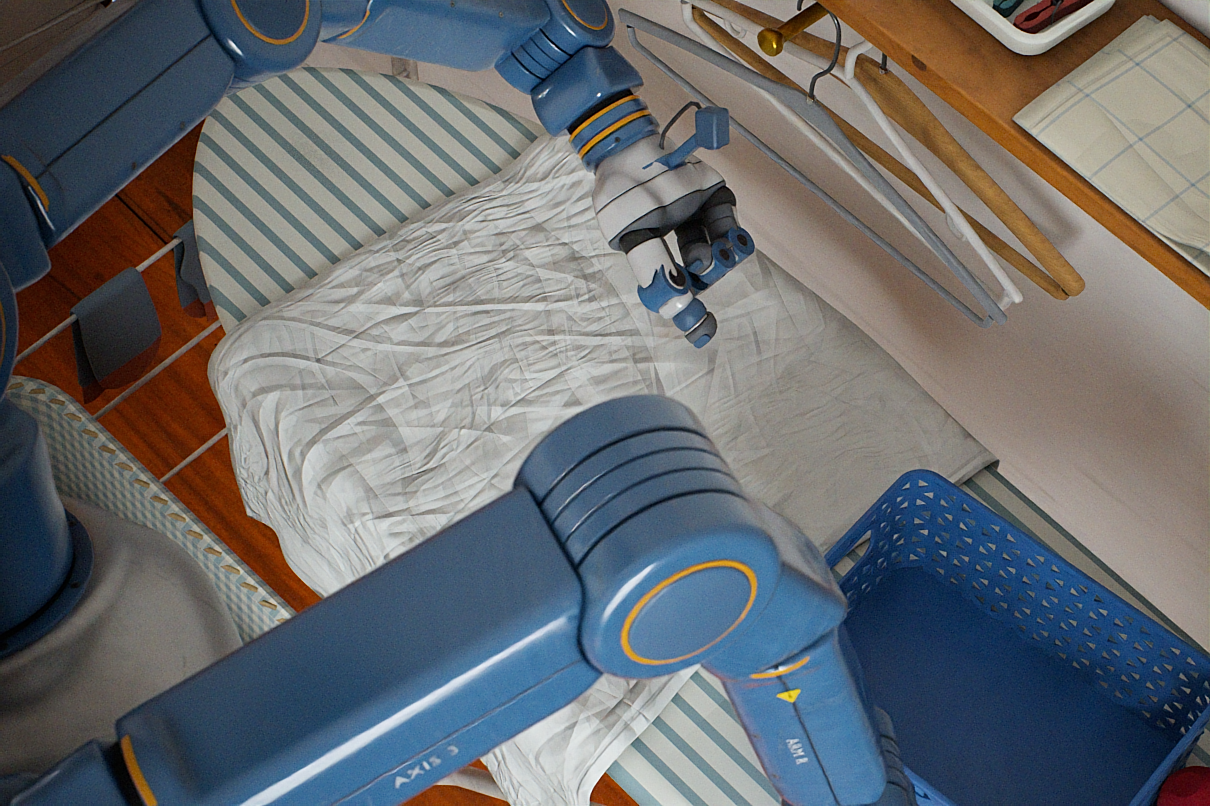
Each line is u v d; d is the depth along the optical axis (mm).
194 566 1469
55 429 2225
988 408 2296
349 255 2034
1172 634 1756
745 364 2000
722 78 2314
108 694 1376
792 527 1232
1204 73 1757
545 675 1120
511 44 1745
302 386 1955
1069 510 2292
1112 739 1831
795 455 1957
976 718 1833
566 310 2020
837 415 1981
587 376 1985
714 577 1111
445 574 1116
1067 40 1783
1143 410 2118
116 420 2970
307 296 2007
